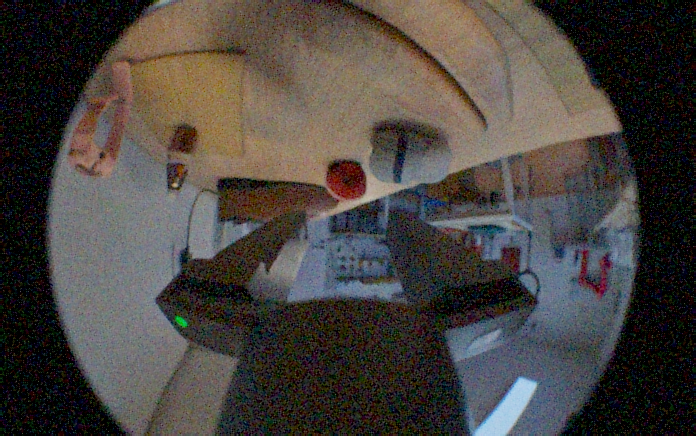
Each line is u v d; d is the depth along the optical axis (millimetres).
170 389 147
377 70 60
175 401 127
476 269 52
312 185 354
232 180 313
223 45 53
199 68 61
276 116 141
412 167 143
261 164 257
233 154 207
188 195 357
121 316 101
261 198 332
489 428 497
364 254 3712
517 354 1409
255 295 52
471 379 1296
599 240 524
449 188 1396
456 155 179
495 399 833
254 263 57
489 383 1113
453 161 195
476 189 1316
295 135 177
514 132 103
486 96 55
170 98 76
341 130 166
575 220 1169
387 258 3920
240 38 52
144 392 76
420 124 139
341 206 572
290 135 177
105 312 67
